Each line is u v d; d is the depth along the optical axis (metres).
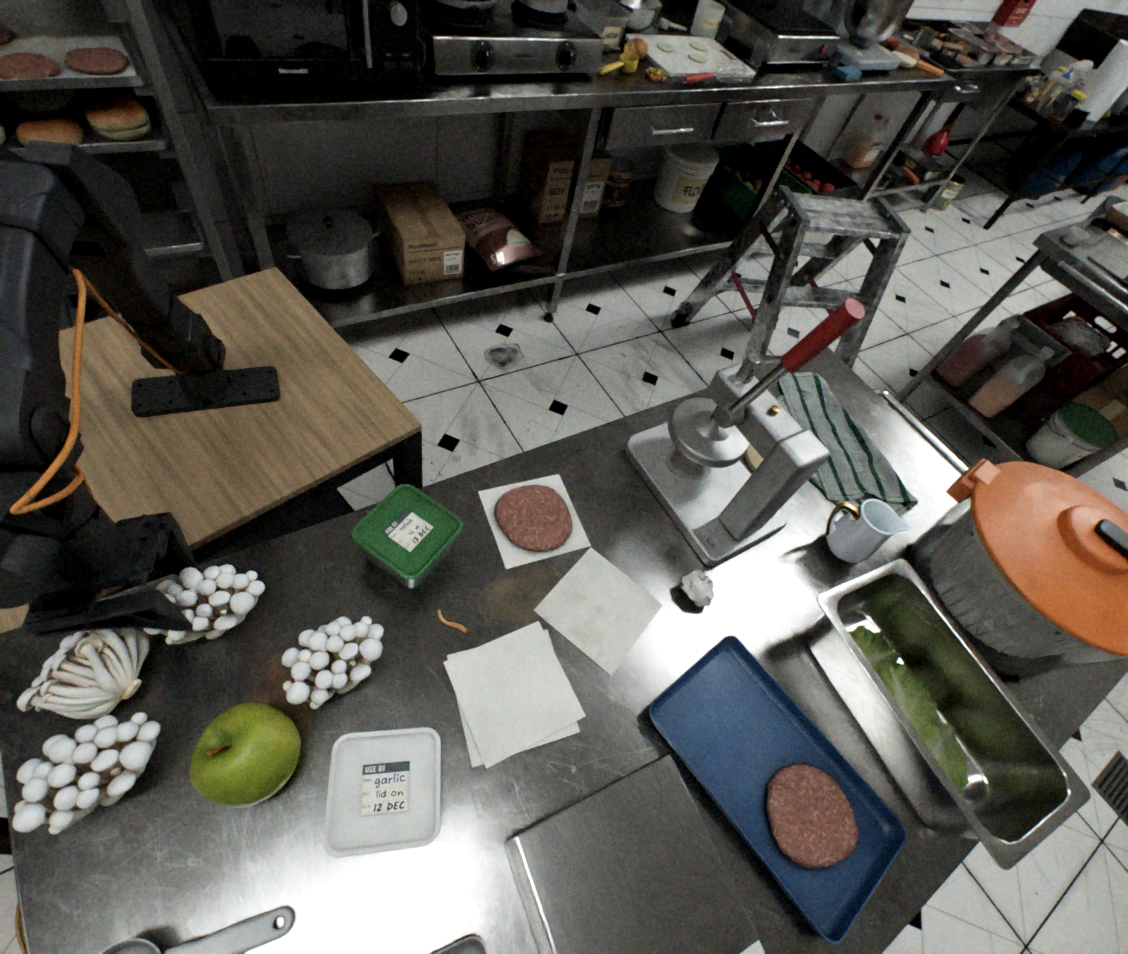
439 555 0.705
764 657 0.776
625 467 0.917
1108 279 1.742
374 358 2.121
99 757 0.509
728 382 0.762
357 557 0.743
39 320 0.448
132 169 1.603
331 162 2.042
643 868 0.556
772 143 3.030
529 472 0.874
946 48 2.738
